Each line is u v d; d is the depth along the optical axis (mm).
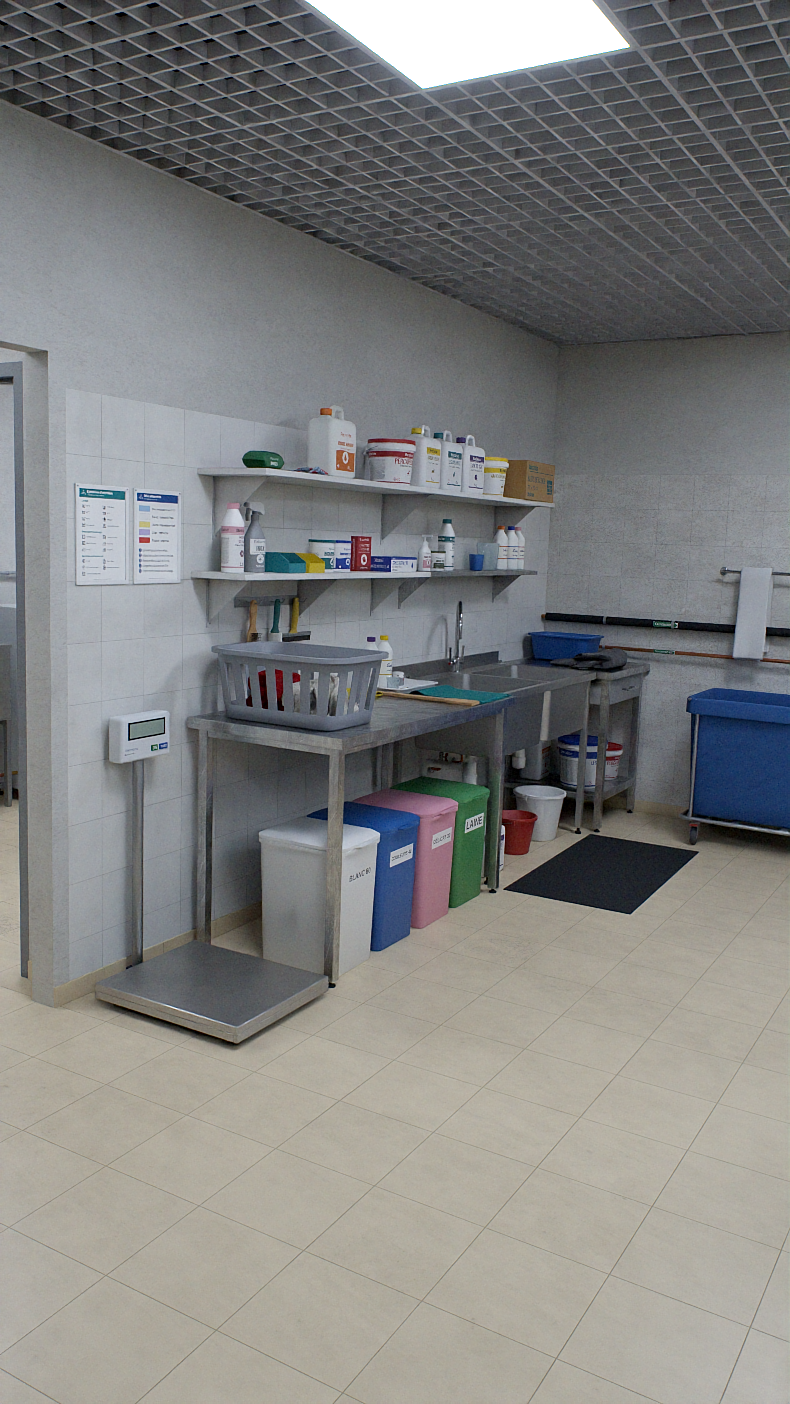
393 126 3231
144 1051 3380
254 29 2666
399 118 3224
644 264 4694
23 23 2692
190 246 3862
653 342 6383
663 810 6627
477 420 5854
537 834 5936
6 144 3173
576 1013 3765
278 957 4103
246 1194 2663
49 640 3499
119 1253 2429
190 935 4226
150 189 3672
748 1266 2459
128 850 3898
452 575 5315
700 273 4867
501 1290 2352
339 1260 2431
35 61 2861
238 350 4137
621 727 6716
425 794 4731
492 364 5939
